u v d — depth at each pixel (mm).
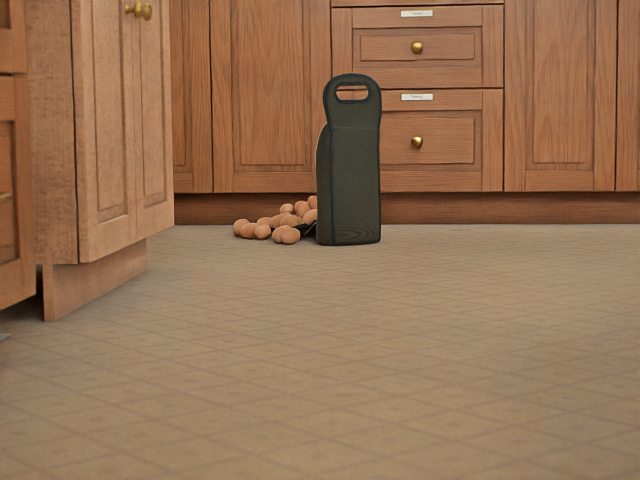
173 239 3499
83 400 1621
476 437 1421
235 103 3795
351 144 3282
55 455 1370
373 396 1623
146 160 2599
